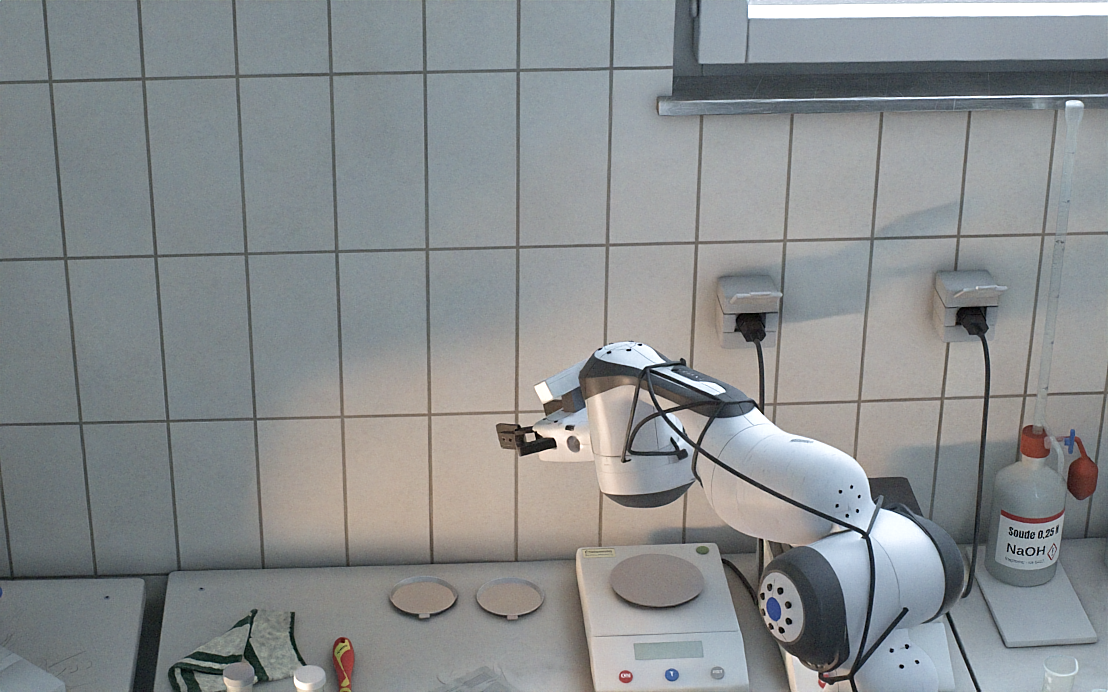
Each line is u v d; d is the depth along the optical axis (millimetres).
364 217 2927
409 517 3125
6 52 2802
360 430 3061
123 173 2881
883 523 2159
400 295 2978
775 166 2931
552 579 3117
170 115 2851
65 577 3135
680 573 3008
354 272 2960
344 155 2889
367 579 3117
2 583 3100
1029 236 2996
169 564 3135
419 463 3089
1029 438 3004
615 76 2865
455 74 2851
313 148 2882
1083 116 2926
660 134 2902
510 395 3052
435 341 3010
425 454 3083
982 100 2886
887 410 3097
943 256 3001
